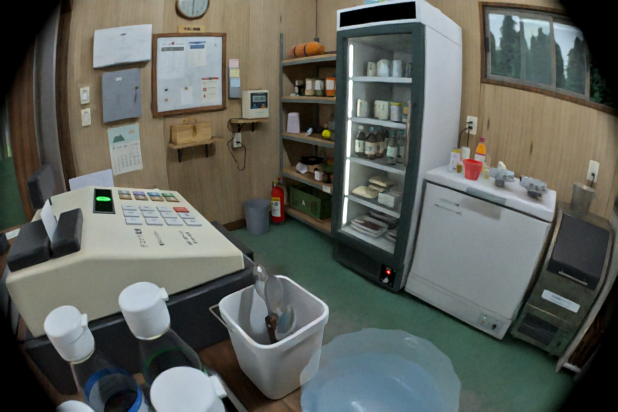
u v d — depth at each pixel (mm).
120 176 1831
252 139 2512
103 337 242
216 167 2366
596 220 970
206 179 2338
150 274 280
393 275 1762
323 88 2260
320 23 2473
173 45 1753
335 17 2312
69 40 1198
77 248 225
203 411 99
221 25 1946
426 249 1587
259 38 2207
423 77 1281
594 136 1005
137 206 410
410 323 1549
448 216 1431
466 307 1426
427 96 1351
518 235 1124
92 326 235
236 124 2362
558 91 1137
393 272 1757
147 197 472
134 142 1829
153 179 2025
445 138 1619
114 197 417
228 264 348
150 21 1565
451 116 1608
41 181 290
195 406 100
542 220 1023
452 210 1404
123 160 1810
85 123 1498
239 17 2012
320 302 292
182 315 310
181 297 307
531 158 1411
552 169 1304
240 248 475
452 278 1478
